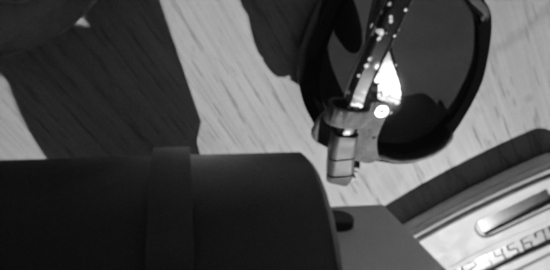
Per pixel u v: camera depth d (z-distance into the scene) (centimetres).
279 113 17.1
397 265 8.0
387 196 18.9
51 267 5.6
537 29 15.9
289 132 17.5
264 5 15.3
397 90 14.1
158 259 5.5
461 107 16.2
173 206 6.0
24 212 5.9
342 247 8.6
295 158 7.3
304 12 15.5
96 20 15.4
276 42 15.9
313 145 17.8
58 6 12.2
